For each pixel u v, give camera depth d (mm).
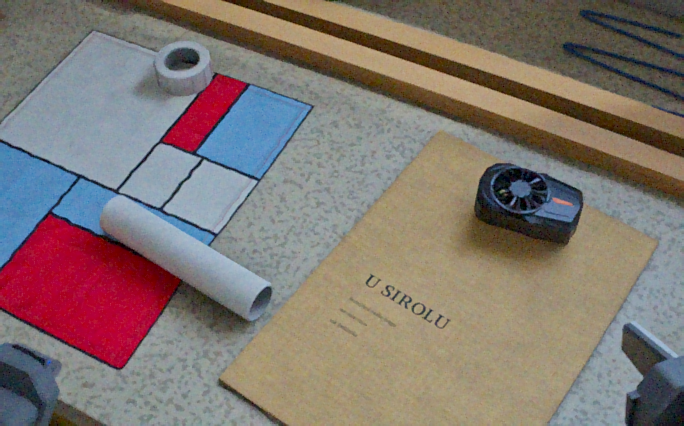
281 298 702
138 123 817
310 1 889
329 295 698
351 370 658
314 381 653
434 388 648
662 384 473
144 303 700
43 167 786
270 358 665
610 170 775
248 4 907
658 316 686
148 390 654
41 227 746
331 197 763
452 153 786
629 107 796
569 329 676
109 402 648
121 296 704
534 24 896
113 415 642
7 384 516
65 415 673
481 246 725
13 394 514
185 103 832
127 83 850
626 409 489
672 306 691
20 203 762
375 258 719
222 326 687
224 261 685
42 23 909
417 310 689
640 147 767
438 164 778
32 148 801
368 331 678
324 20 874
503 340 671
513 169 725
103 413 643
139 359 670
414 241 729
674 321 683
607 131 778
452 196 756
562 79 818
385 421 633
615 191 763
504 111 794
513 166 727
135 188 771
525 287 700
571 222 696
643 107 796
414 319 684
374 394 646
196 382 658
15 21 912
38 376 520
